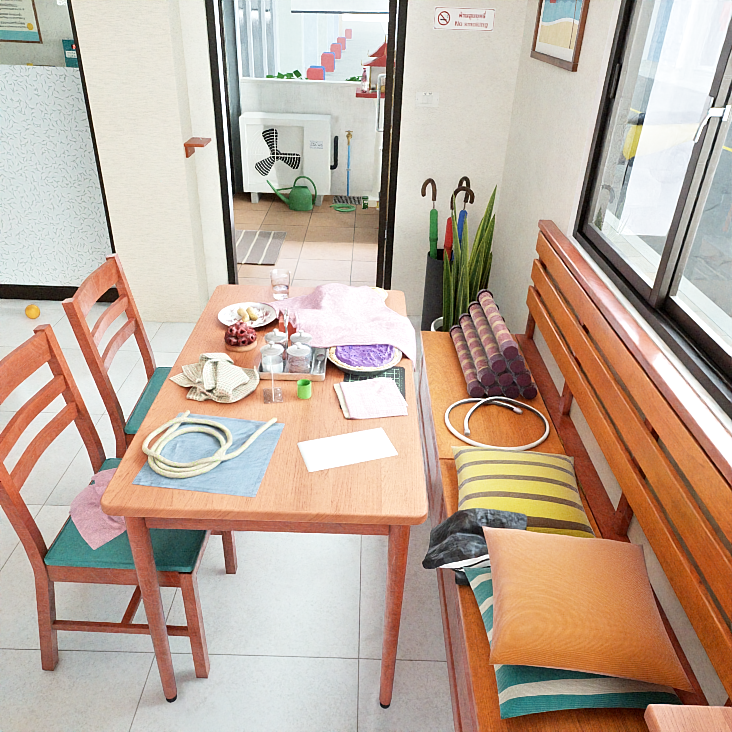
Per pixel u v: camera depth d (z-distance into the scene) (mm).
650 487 1610
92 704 1711
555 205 2491
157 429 1527
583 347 1984
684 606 1335
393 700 1747
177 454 1465
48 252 3759
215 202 3562
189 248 3482
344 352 1834
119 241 3466
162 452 1469
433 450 2251
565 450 2055
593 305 1912
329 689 1769
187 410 1600
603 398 1809
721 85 1423
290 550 2208
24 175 3532
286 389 1726
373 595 2053
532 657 1212
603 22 2050
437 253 3577
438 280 3462
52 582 1638
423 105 3285
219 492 1357
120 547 1597
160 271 3553
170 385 1724
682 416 1352
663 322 1640
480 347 2408
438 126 3345
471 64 3194
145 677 1783
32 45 5631
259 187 5863
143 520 1387
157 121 3149
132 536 1397
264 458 1462
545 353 2555
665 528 1430
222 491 1360
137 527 1384
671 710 865
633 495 1594
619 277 1907
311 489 1376
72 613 1957
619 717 1284
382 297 2218
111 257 2135
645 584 1348
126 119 3146
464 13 3077
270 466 1440
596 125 2132
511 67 3199
